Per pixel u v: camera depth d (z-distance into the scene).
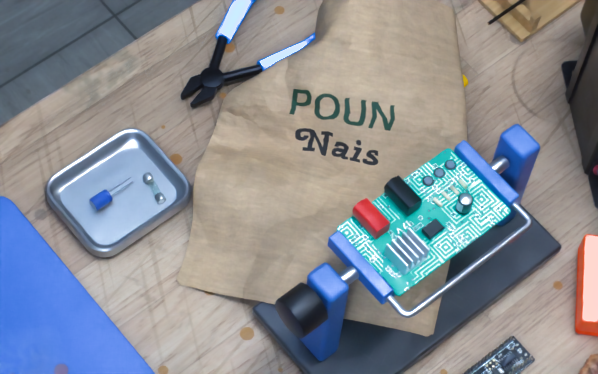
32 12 2.076
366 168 0.937
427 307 0.887
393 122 0.933
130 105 0.962
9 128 0.950
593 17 0.951
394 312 0.886
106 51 2.053
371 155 0.938
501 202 0.853
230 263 0.904
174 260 0.914
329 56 0.925
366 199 0.838
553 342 0.902
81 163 0.931
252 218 0.901
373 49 0.928
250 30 0.993
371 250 0.835
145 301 0.901
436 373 0.889
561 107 0.978
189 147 0.951
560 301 0.914
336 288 0.809
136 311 0.898
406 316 0.818
